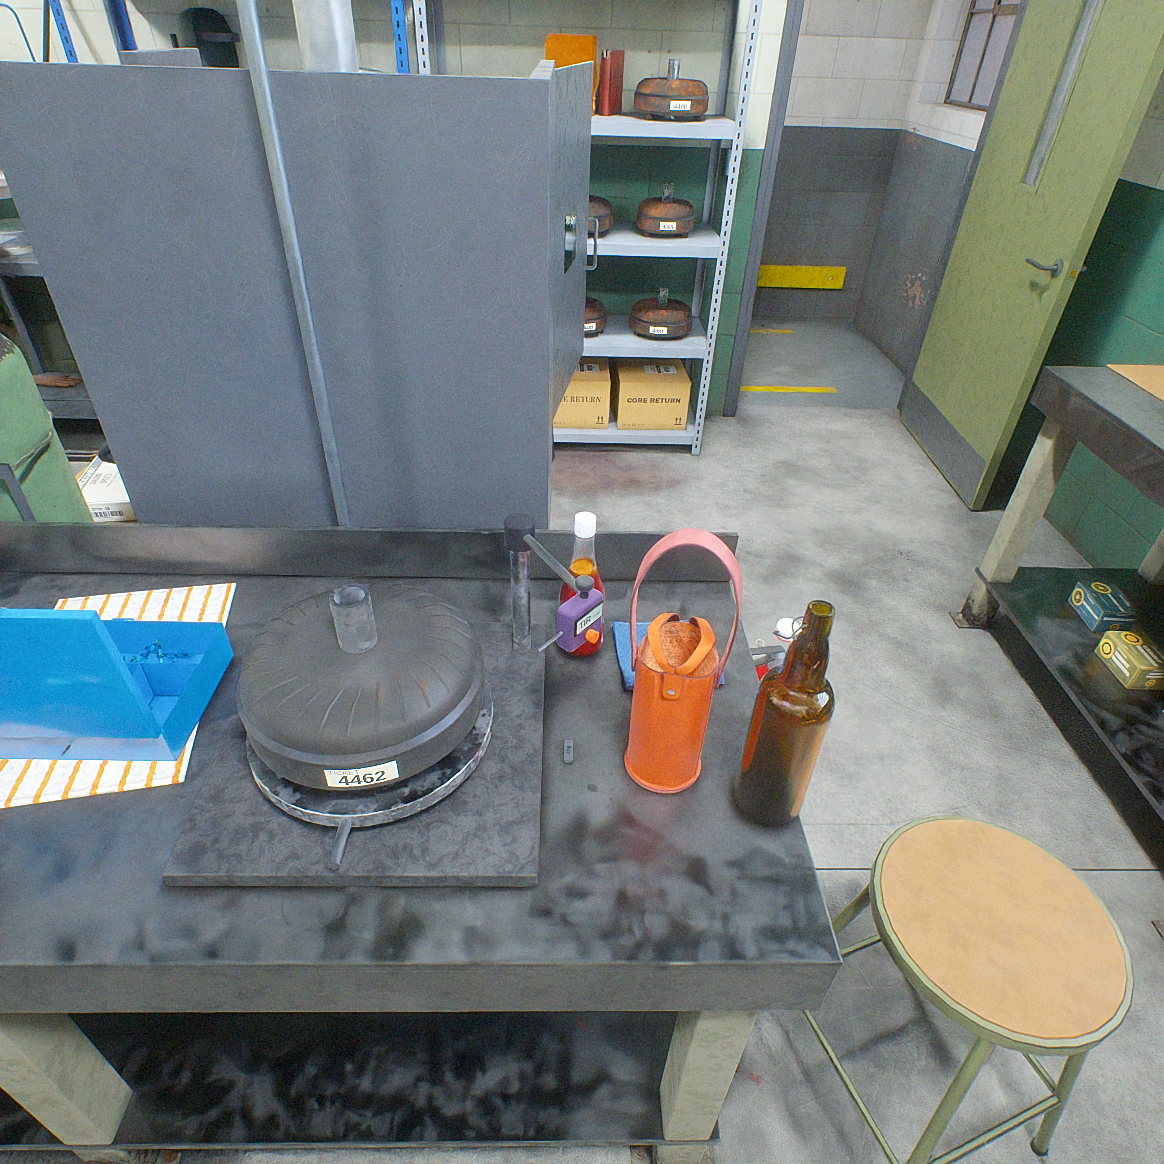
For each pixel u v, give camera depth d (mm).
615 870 866
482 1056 1293
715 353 3751
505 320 1123
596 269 3499
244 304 1103
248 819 879
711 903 836
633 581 1320
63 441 3516
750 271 3505
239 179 1004
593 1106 1237
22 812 906
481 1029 1327
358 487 1292
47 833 884
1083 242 2563
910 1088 1446
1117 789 2041
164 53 1342
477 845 859
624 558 1293
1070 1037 965
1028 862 1169
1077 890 1133
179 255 1061
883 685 2344
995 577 2454
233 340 1135
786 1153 1357
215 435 1229
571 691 1097
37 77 933
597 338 3340
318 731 785
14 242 2975
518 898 835
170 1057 1278
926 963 1037
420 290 1095
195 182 1006
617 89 2975
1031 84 2872
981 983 1017
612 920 817
